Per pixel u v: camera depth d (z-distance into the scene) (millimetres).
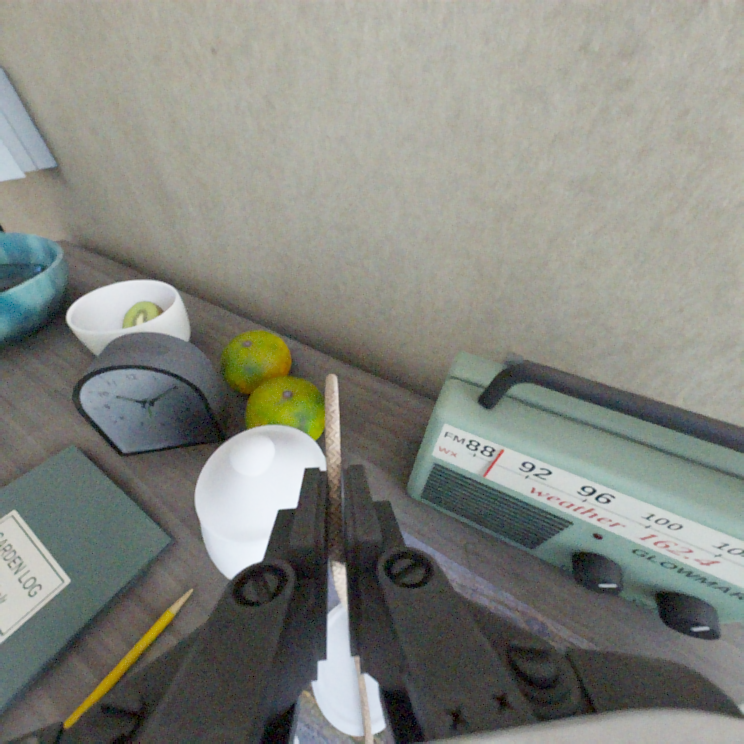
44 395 346
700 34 149
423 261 292
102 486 265
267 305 457
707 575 180
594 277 232
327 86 242
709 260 196
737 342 214
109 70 336
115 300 380
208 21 256
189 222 428
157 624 208
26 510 248
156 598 224
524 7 171
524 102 193
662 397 261
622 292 229
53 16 329
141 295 393
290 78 251
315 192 304
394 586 53
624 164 188
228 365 326
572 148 195
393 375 414
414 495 276
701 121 165
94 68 344
